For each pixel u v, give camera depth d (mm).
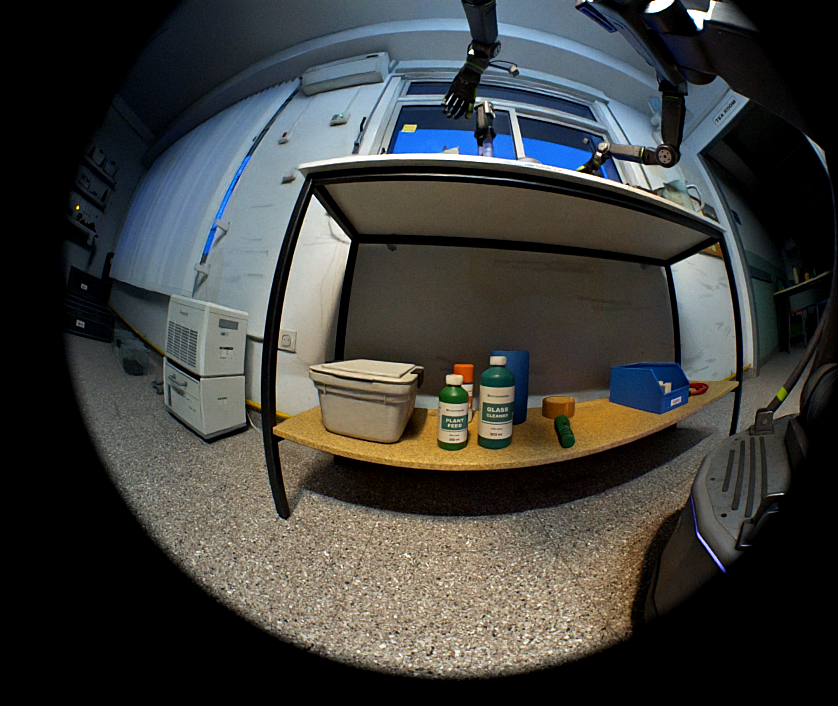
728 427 361
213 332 469
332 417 362
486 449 369
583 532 254
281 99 1106
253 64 1106
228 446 390
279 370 702
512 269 846
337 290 801
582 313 807
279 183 944
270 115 1068
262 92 1135
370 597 104
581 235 710
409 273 828
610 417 459
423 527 331
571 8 859
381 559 208
